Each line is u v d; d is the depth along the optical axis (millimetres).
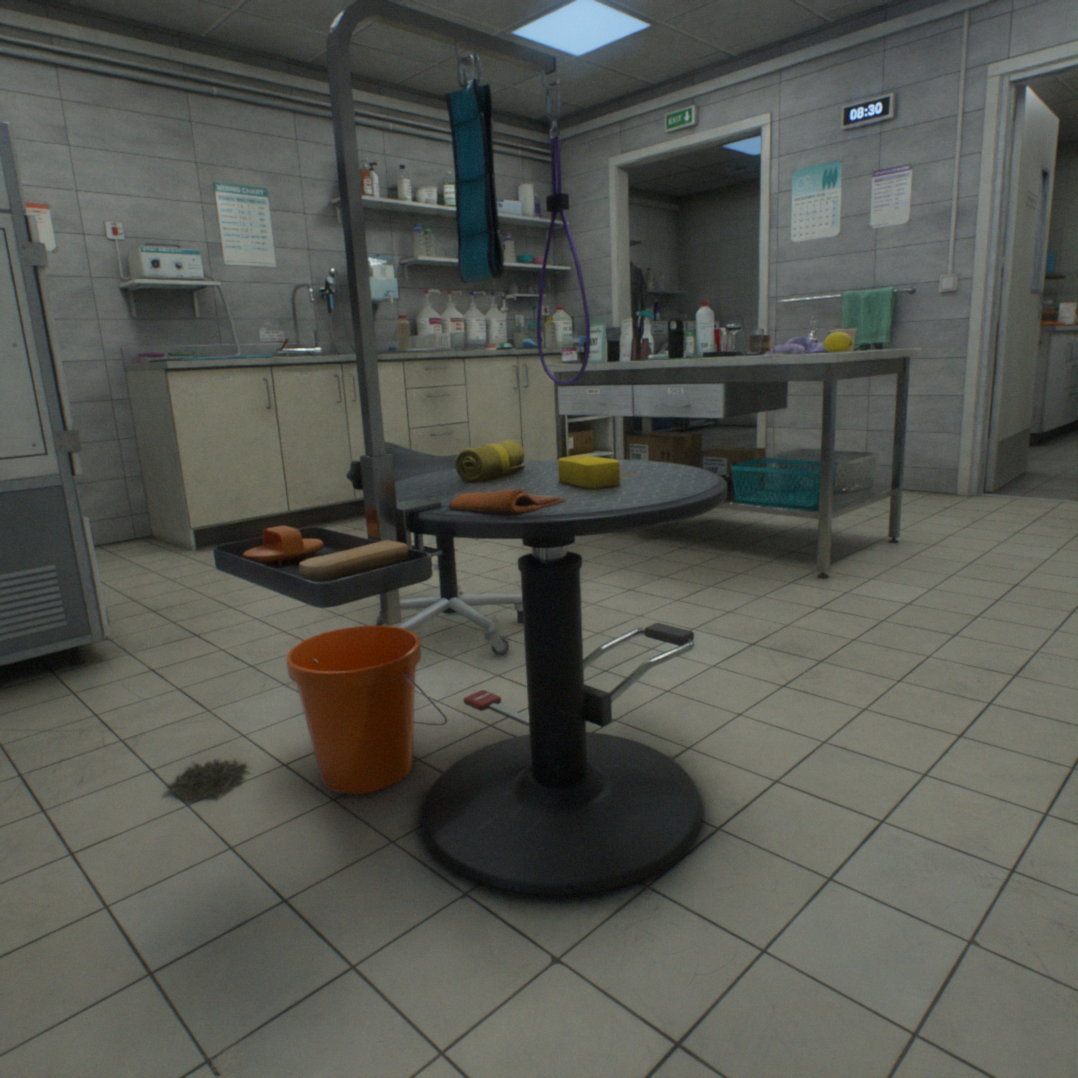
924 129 3964
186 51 3905
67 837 1420
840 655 2089
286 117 4342
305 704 1491
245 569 990
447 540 2284
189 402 3600
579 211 5666
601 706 1375
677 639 1579
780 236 4622
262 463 3889
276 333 4461
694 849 1302
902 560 2972
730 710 1800
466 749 1678
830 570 2886
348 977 1062
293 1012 1007
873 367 2859
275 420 3908
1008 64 3647
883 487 3189
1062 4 3469
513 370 5002
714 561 3088
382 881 1258
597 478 1204
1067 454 5423
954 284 3980
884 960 1046
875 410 4423
